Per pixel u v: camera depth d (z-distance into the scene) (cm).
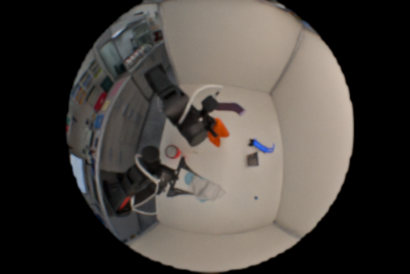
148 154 23.8
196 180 54.3
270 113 74.2
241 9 17.5
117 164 79.4
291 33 18.8
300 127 43.6
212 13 23.7
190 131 23.7
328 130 18.7
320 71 16.4
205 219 44.0
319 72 17.6
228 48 49.3
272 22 19.0
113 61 70.5
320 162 21.6
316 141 27.9
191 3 14.7
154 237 19.7
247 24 28.0
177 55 55.6
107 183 54.4
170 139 65.6
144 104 144.8
